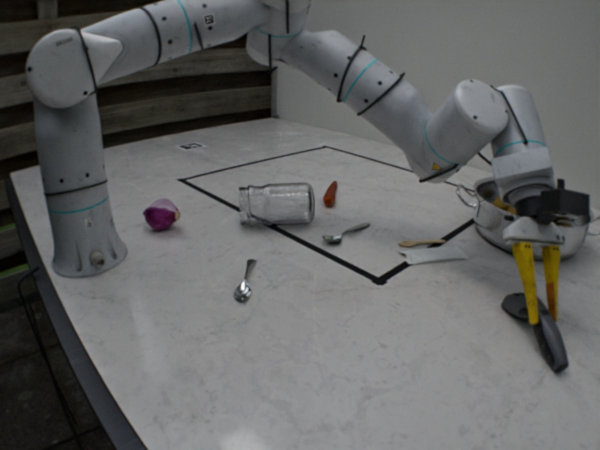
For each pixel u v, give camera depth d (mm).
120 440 385
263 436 407
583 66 952
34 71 468
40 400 1408
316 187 1113
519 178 559
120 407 426
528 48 1066
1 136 1652
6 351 1639
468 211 986
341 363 514
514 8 1049
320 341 554
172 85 2324
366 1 1456
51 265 708
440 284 684
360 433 411
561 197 474
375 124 715
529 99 597
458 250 793
